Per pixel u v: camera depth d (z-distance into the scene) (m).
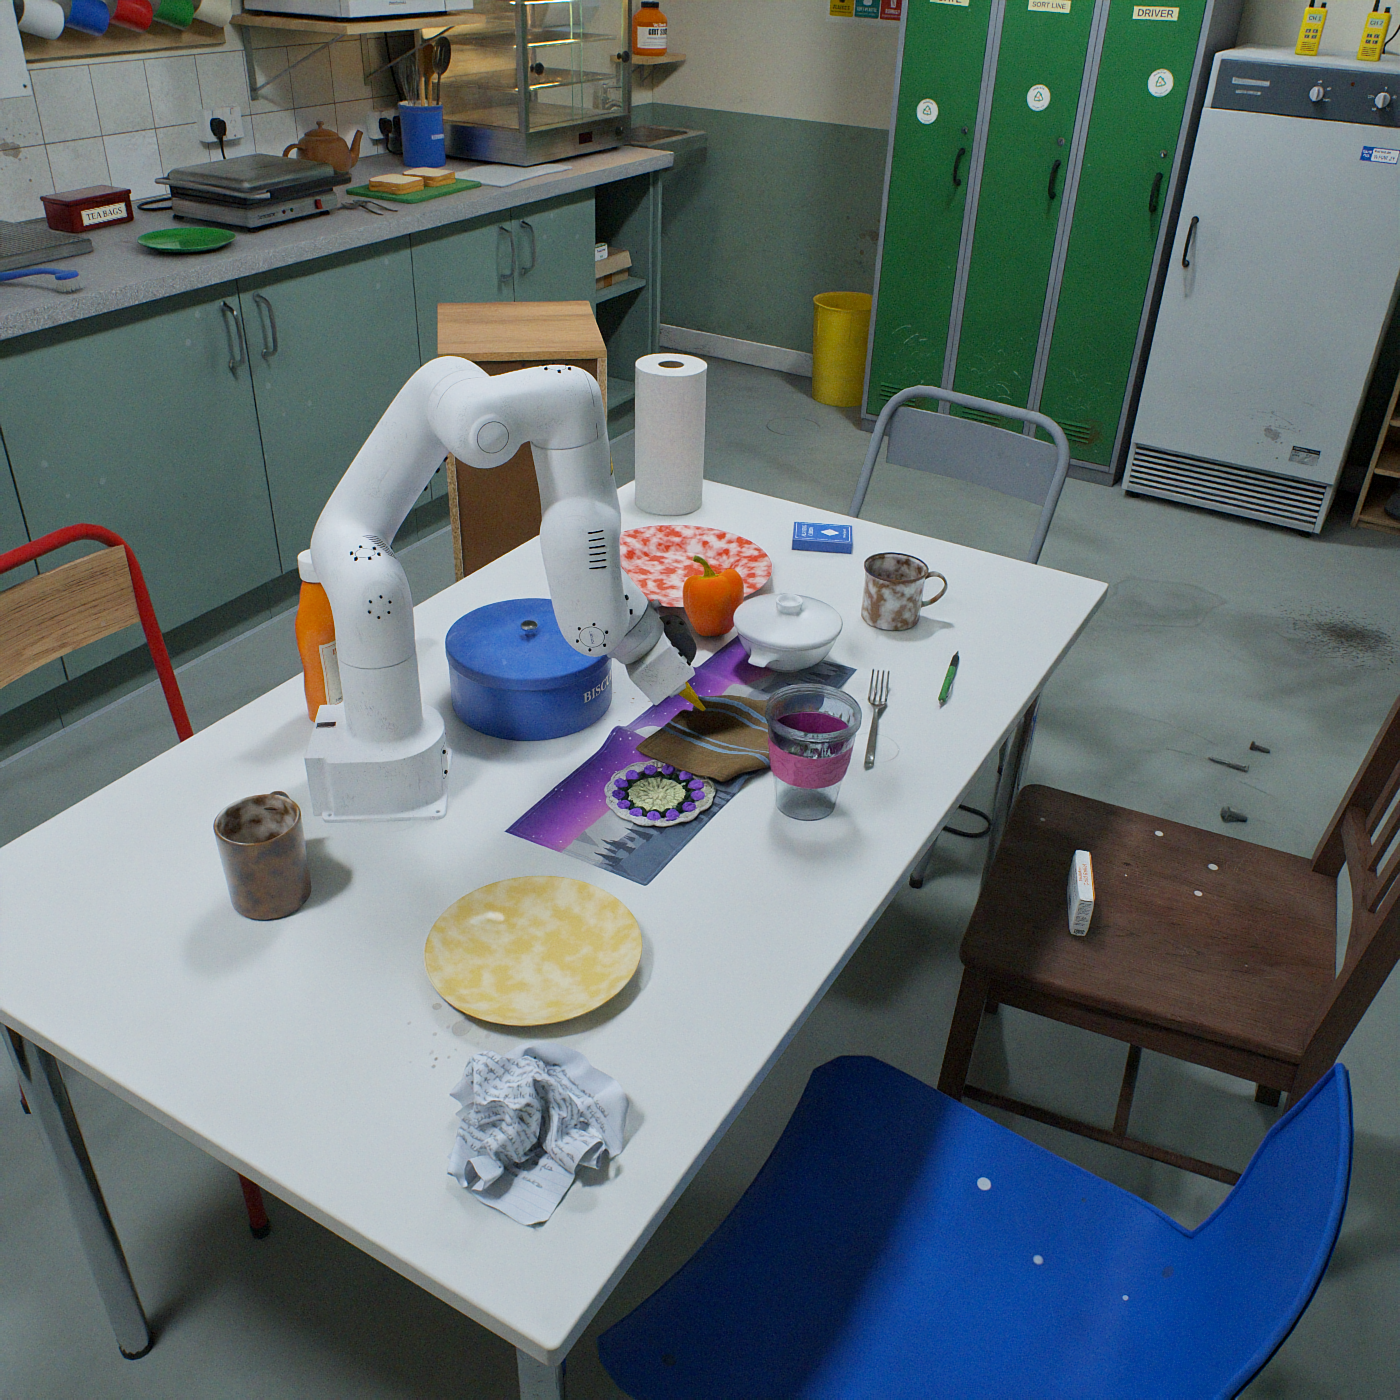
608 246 4.174
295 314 2.894
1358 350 3.527
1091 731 2.907
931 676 1.655
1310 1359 1.648
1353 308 3.487
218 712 2.855
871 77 4.382
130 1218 1.767
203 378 2.727
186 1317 1.647
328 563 1.279
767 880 1.300
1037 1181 1.315
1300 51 3.458
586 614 1.324
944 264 4.090
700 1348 1.152
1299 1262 0.922
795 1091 1.999
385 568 1.256
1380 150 3.291
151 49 3.016
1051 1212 1.289
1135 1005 1.550
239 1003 1.133
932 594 1.853
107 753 2.707
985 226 3.970
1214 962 1.617
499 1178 0.985
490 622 1.555
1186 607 3.446
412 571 3.474
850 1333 1.185
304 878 1.232
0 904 1.231
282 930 1.214
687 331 5.196
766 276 4.920
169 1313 1.651
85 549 2.600
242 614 3.113
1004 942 1.636
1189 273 3.660
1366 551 3.796
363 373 3.135
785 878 1.304
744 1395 1.116
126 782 1.404
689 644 1.431
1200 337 3.723
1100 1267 1.242
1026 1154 1.337
